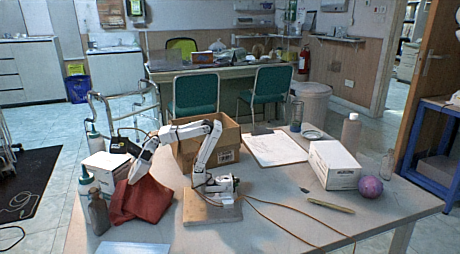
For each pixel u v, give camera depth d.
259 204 0.816
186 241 0.686
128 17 4.566
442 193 1.859
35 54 3.914
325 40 4.178
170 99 2.960
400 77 5.293
